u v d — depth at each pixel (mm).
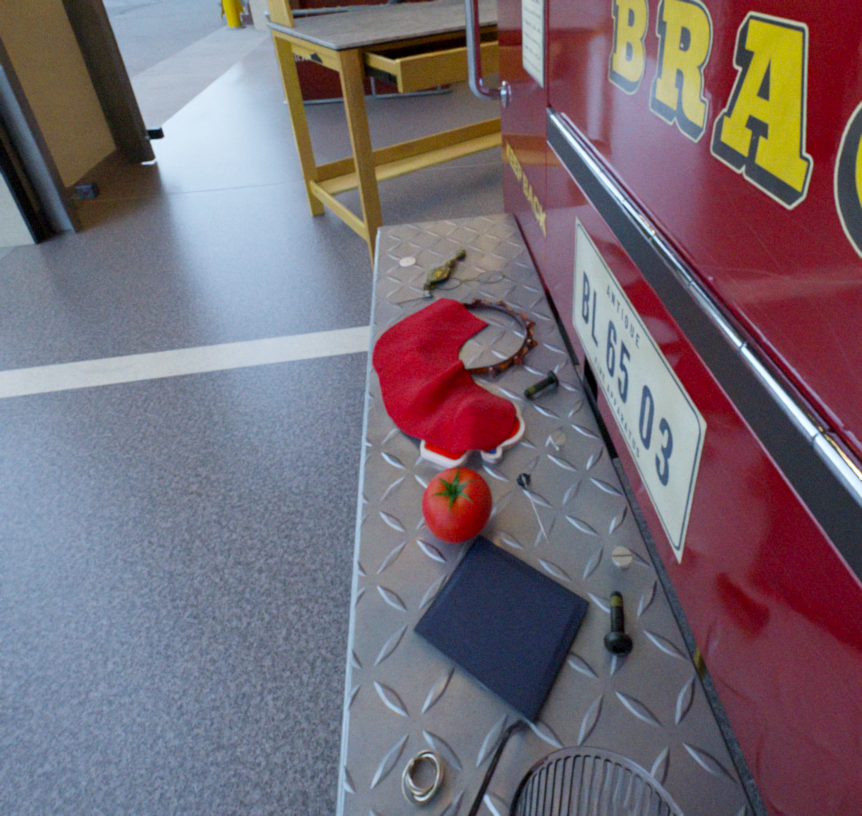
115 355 1503
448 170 2547
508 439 550
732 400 303
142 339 1559
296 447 1208
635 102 394
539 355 667
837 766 246
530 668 381
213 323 1609
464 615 413
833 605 237
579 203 566
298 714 794
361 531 481
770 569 283
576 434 562
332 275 1808
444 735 357
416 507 499
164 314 1658
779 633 281
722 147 286
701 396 340
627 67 401
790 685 276
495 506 496
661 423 407
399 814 326
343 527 1041
